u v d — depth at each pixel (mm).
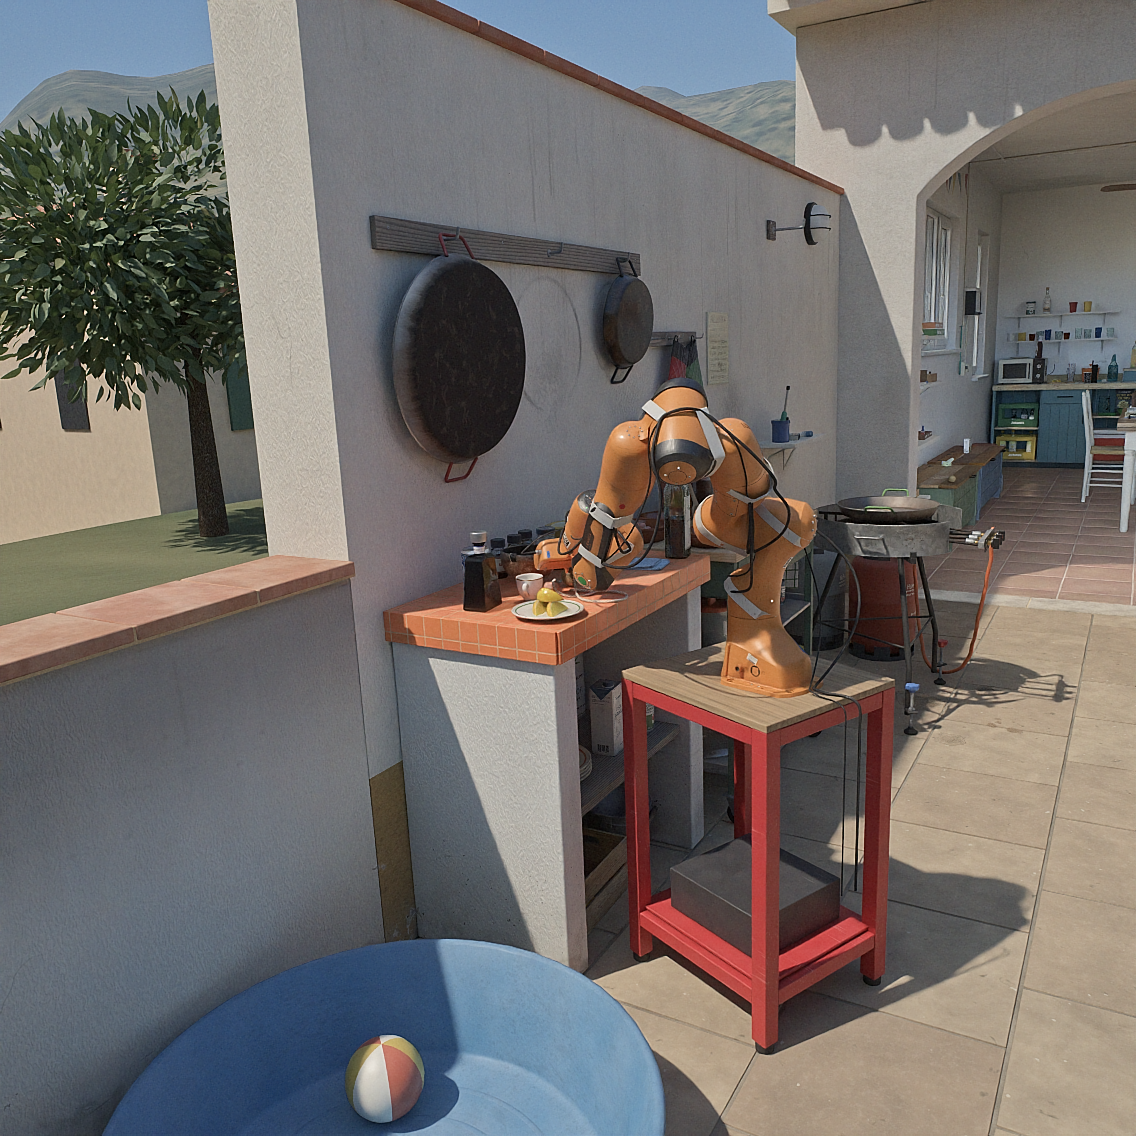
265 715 1944
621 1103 1692
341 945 2191
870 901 2123
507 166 2520
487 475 2547
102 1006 1669
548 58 2602
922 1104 1822
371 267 2111
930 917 2415
